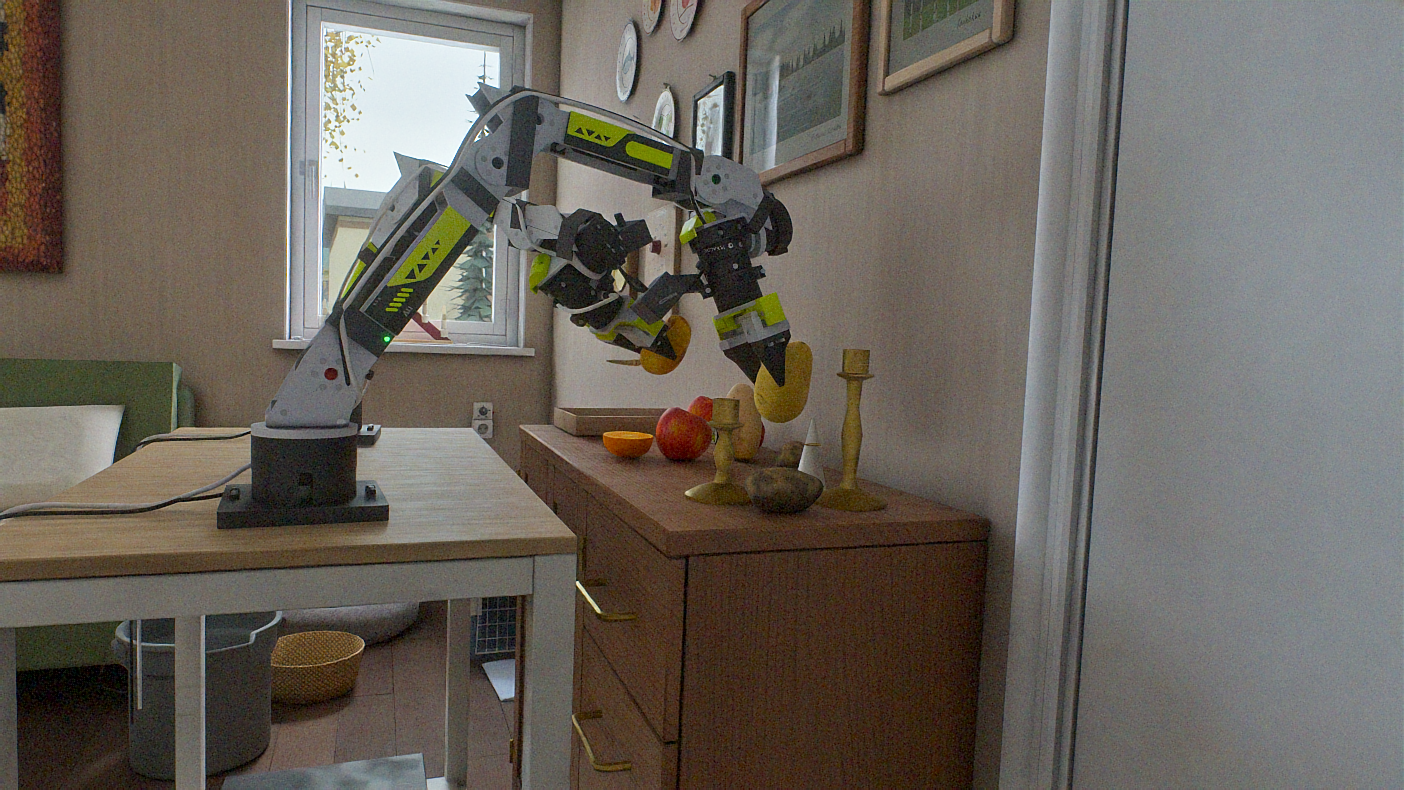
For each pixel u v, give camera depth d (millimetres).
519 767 1632
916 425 1044
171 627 2043
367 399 3044
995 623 906
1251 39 649
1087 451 791
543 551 780
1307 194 609
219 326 2871
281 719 2153
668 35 1971
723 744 830
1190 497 693
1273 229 631
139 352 2799
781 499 881
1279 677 623
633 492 984
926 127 1033
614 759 973
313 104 3022
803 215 1330
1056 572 808
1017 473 878
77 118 2692
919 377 1040
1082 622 800
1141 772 734
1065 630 807
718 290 1013
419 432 1503
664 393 1963
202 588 689
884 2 1091
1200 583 684
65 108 2680
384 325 842
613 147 931
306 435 805
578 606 1155
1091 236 780
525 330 3210
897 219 1088
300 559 710
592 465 1171
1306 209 609
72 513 784
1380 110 564
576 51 2905
